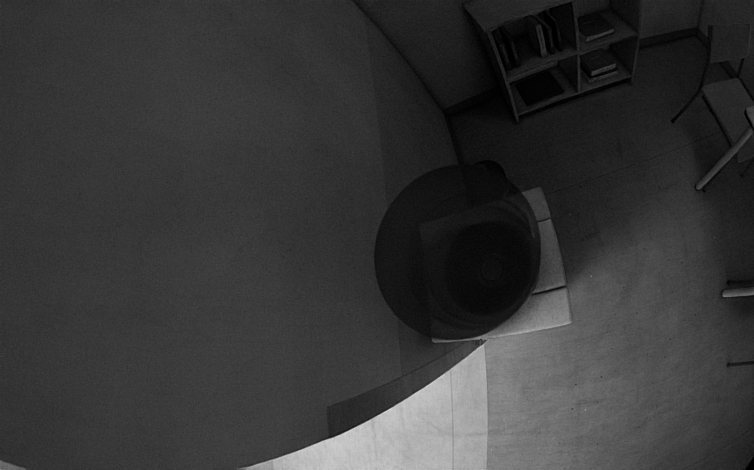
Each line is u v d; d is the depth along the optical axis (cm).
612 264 93.1
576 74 102.0
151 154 21.5
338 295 40.5
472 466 101.3
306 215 39.8
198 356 20.5
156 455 11.7
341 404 33.1
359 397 36.4
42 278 9.2
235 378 22.8
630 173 93.1
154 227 20.7
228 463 17.1
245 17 37.6
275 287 31.5
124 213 18.1
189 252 23.4
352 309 42.1
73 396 8.0
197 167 26.4
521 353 112.9
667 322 61.3
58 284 10.6
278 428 24.0
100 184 16.1
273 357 27.8
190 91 26.8
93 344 12.0
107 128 17.0
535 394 99.3
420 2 98.7
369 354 42.0
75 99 13.1
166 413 15.1
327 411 30.7
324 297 37.9
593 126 112.0
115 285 15.7
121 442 9.6
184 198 24.3
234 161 31.1
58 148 11.8
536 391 99.6
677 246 66.3
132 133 19.6
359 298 44.4
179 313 20.5
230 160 30.6
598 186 106.3
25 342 5.6
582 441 69.3
